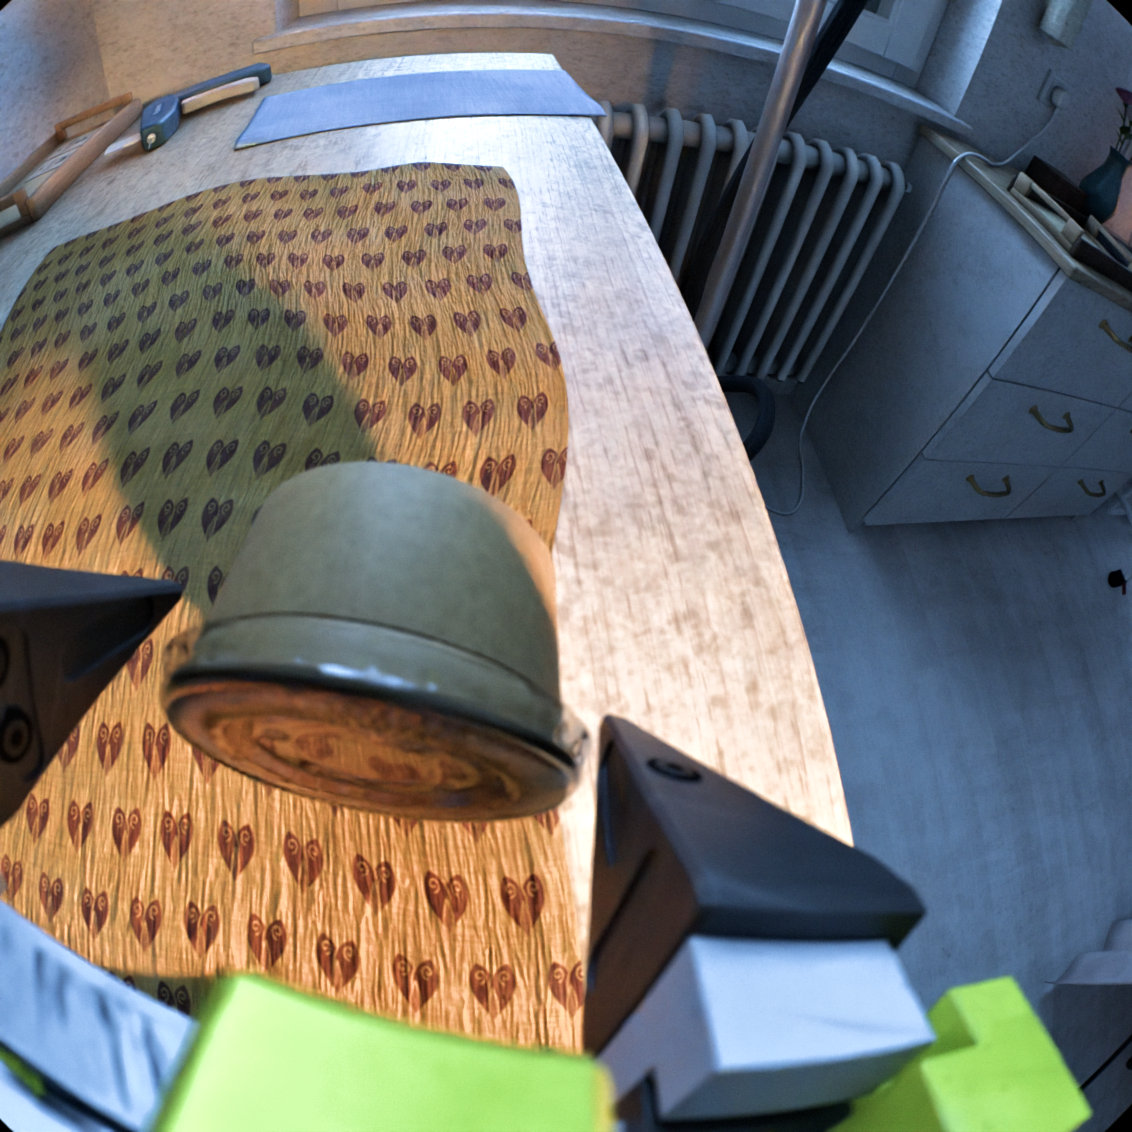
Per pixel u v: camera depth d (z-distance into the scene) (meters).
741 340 1.088
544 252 0.257
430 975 0.122
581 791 0.150
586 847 0.143
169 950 0.112
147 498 0.176
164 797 0.133
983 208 0.628
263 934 0.121
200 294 0.228
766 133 0.426
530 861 0.140
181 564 0.166
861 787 0.920
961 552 1.189
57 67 0.322
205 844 0.130
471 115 0.343
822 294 0.933
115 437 0.186
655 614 0.176
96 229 0.264
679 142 0.661
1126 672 1.089
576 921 0.134
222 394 0.200
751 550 0.190
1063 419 0.817
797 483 1.215
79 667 0.068
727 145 0.685
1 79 0.235
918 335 0.865
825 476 1.236
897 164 0.705
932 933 0.789
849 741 0.959
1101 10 0.298
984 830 0.885
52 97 0.344
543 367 0.216
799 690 0.169
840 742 0.957
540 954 0.128
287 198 0.272
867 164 0.711
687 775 0.075
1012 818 0.897
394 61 0.428
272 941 0.120
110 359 0.206
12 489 0.170
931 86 0.673
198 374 0.204
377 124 0.332
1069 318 0.584
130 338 0.213
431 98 0.358
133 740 0.139
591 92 0.677
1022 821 0.894
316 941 0.123
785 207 0.763
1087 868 0.835
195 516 0.175
